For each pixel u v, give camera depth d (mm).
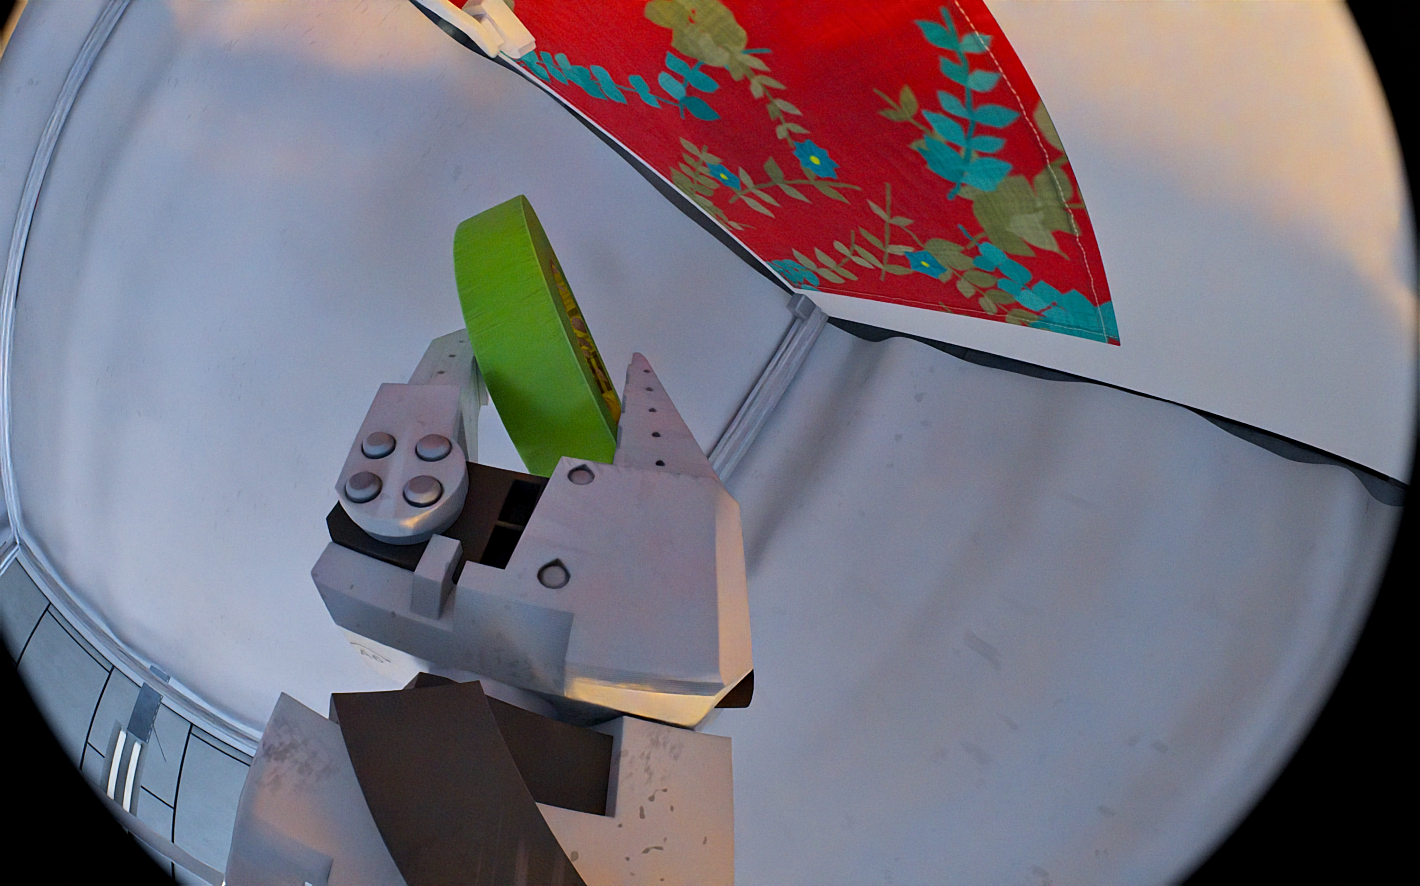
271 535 294
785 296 463
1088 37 71
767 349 462
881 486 321
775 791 213
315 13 242
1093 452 190
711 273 445
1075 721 114
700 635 51
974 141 138
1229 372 103
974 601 207
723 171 296
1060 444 214
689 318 442
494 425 390
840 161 208
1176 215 88
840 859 136
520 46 249
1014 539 209
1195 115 58
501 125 327
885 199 212
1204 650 78
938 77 124
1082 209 123
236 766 780
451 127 317
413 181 313
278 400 294
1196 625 91
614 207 394
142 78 170
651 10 176
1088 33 70
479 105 320
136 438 215
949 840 110
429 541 60
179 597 246
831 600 297
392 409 74
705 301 446
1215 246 79
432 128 316
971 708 163
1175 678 84
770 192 285
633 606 53
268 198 265
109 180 169
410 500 57
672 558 62
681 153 307
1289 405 70
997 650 175
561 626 50
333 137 285
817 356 463
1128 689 103
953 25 101
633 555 61
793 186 260
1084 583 155
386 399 76
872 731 199
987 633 187
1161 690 87
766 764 238
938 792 136
